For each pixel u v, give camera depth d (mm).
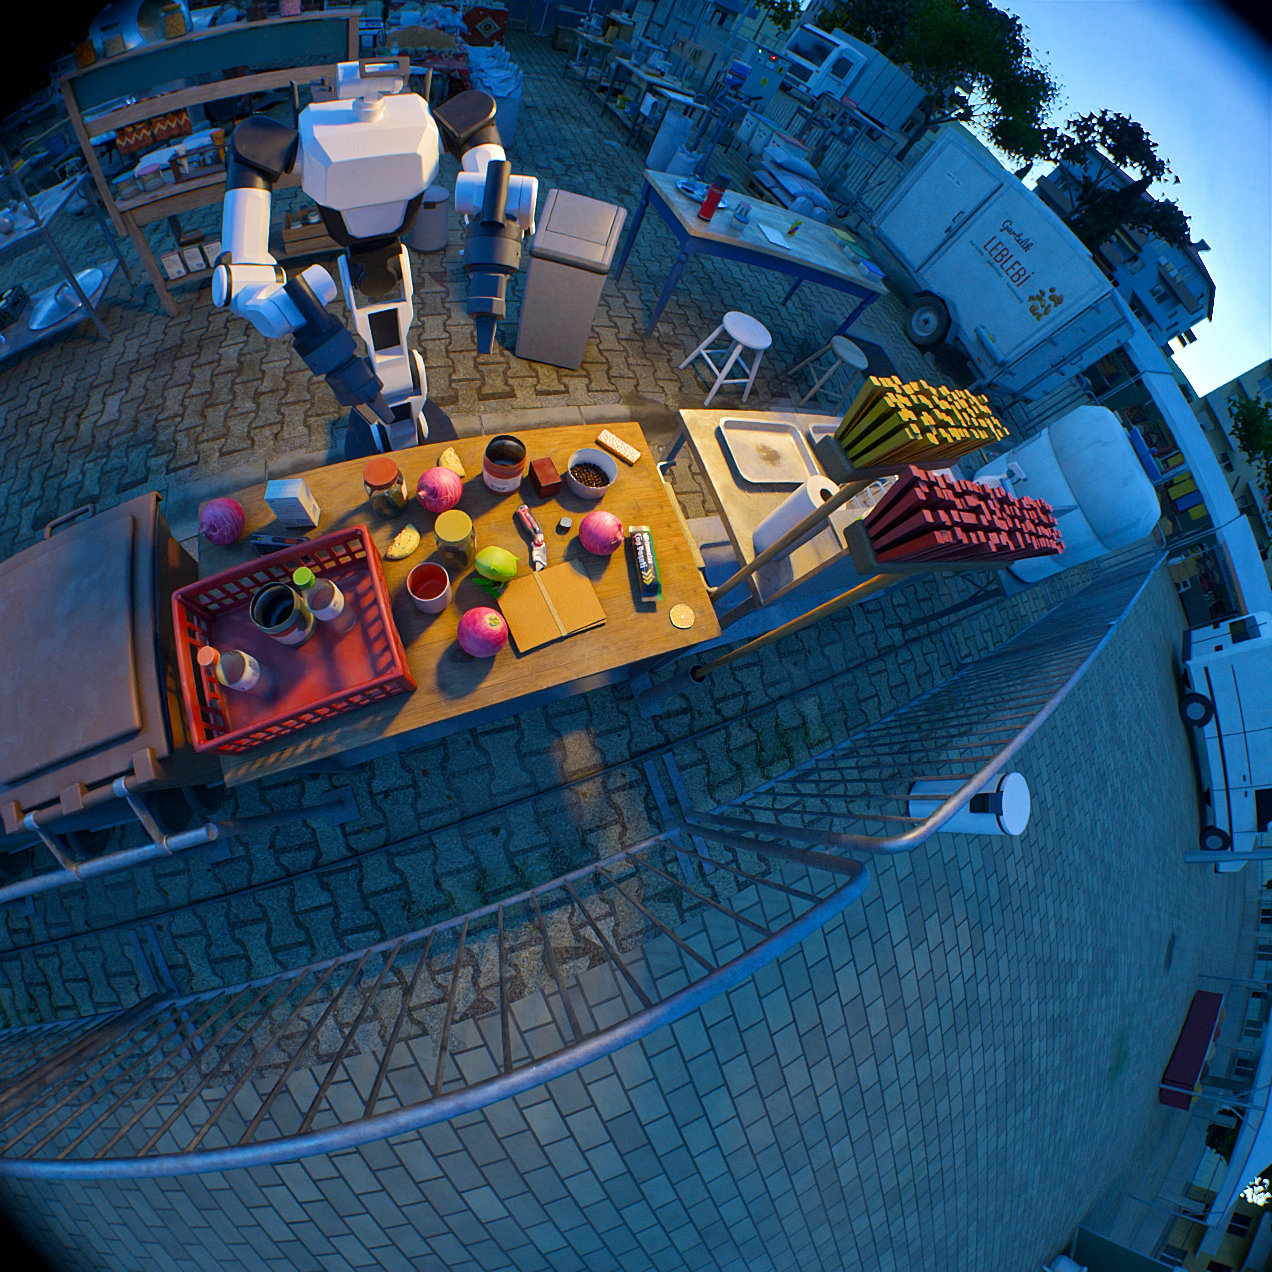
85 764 421
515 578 904
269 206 398
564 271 1484
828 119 3777
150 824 492
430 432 1527
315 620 720
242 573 587
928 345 3712
